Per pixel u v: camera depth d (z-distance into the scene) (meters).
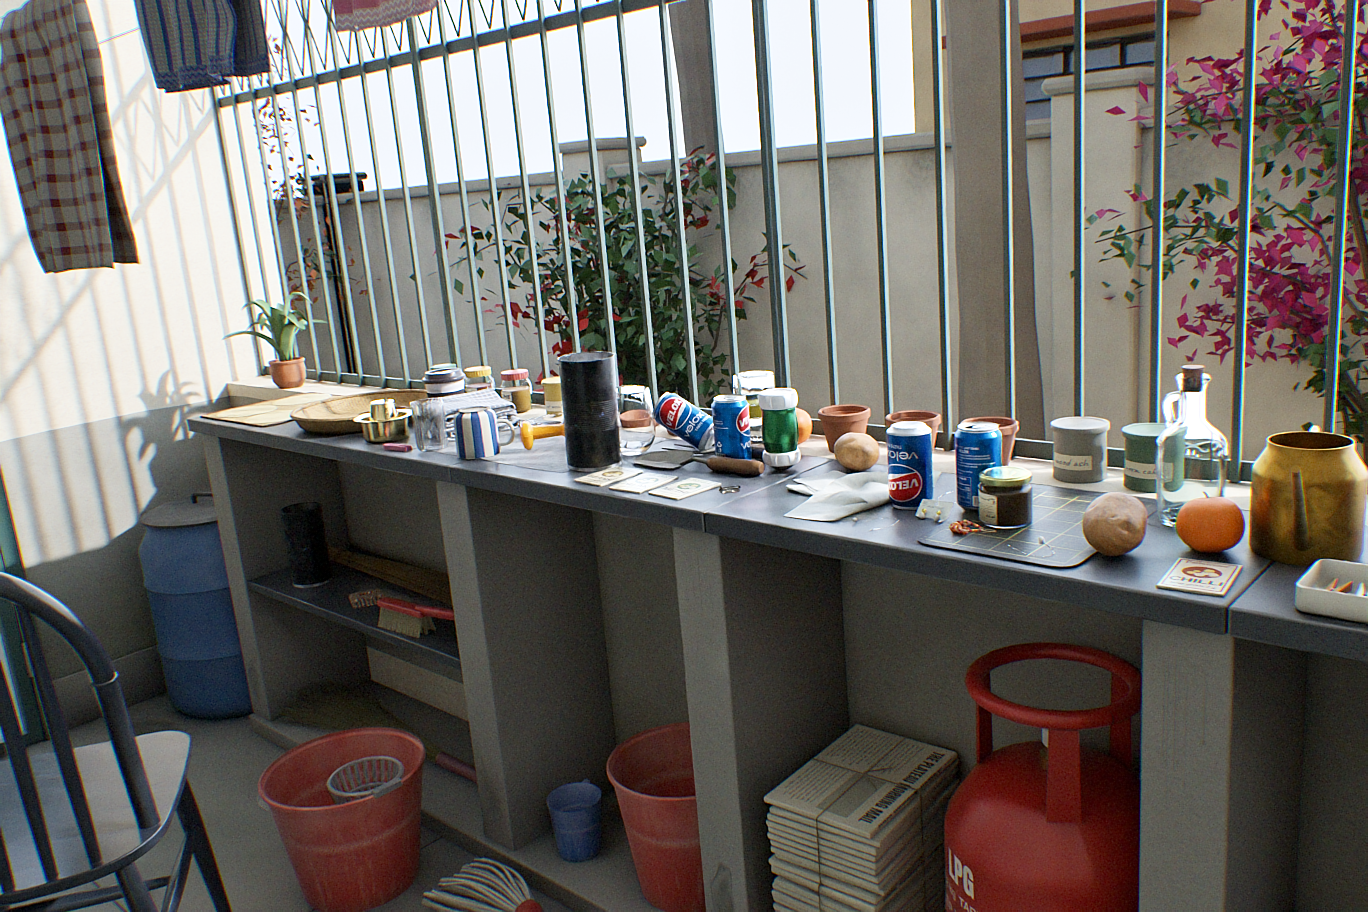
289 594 2.828
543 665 2.365
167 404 3.361
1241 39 6.955
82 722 3.260
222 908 2.204
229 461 2.901
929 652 1.904
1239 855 1.333
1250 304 4.199
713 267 5.945
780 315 2.101
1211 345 4.326
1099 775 1.564
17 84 2.358
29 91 2.361
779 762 1.912
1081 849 1.475
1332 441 1.328
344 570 2.981
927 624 1.893
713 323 5.524
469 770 2.646
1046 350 4.787
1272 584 1.243
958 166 4.129
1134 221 4.359
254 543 2.973
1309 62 3.500
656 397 2.385
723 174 2.125
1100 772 1.571
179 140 3.311
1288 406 4.190
